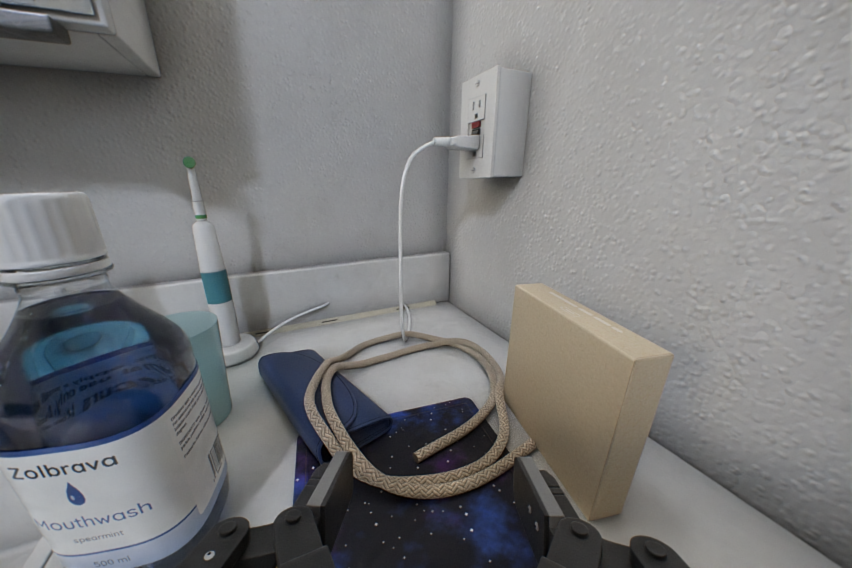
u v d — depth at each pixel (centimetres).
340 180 46.2
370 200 49.0
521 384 28.1
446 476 22.5
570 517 9.5
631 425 17.7
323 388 28.0
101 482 14.1
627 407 17.1
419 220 53.5
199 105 36.8
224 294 37.0
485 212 45.0
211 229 34.9
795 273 17.9
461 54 44.7
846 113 15.5
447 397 32.5
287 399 28.0
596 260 29.9
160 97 35.1
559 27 29.8
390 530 19.7
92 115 33.3
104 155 34.7
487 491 22.2
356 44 41.5
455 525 20.0
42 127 32.0
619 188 26.8
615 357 17.2
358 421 25.9
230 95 37.7
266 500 21.8
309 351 38.1
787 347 18.7
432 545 18.8
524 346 27.1
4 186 32.1
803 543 18.6
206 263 35.2
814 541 18.6
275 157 41.8
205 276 35.5
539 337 24.7
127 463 14.3
